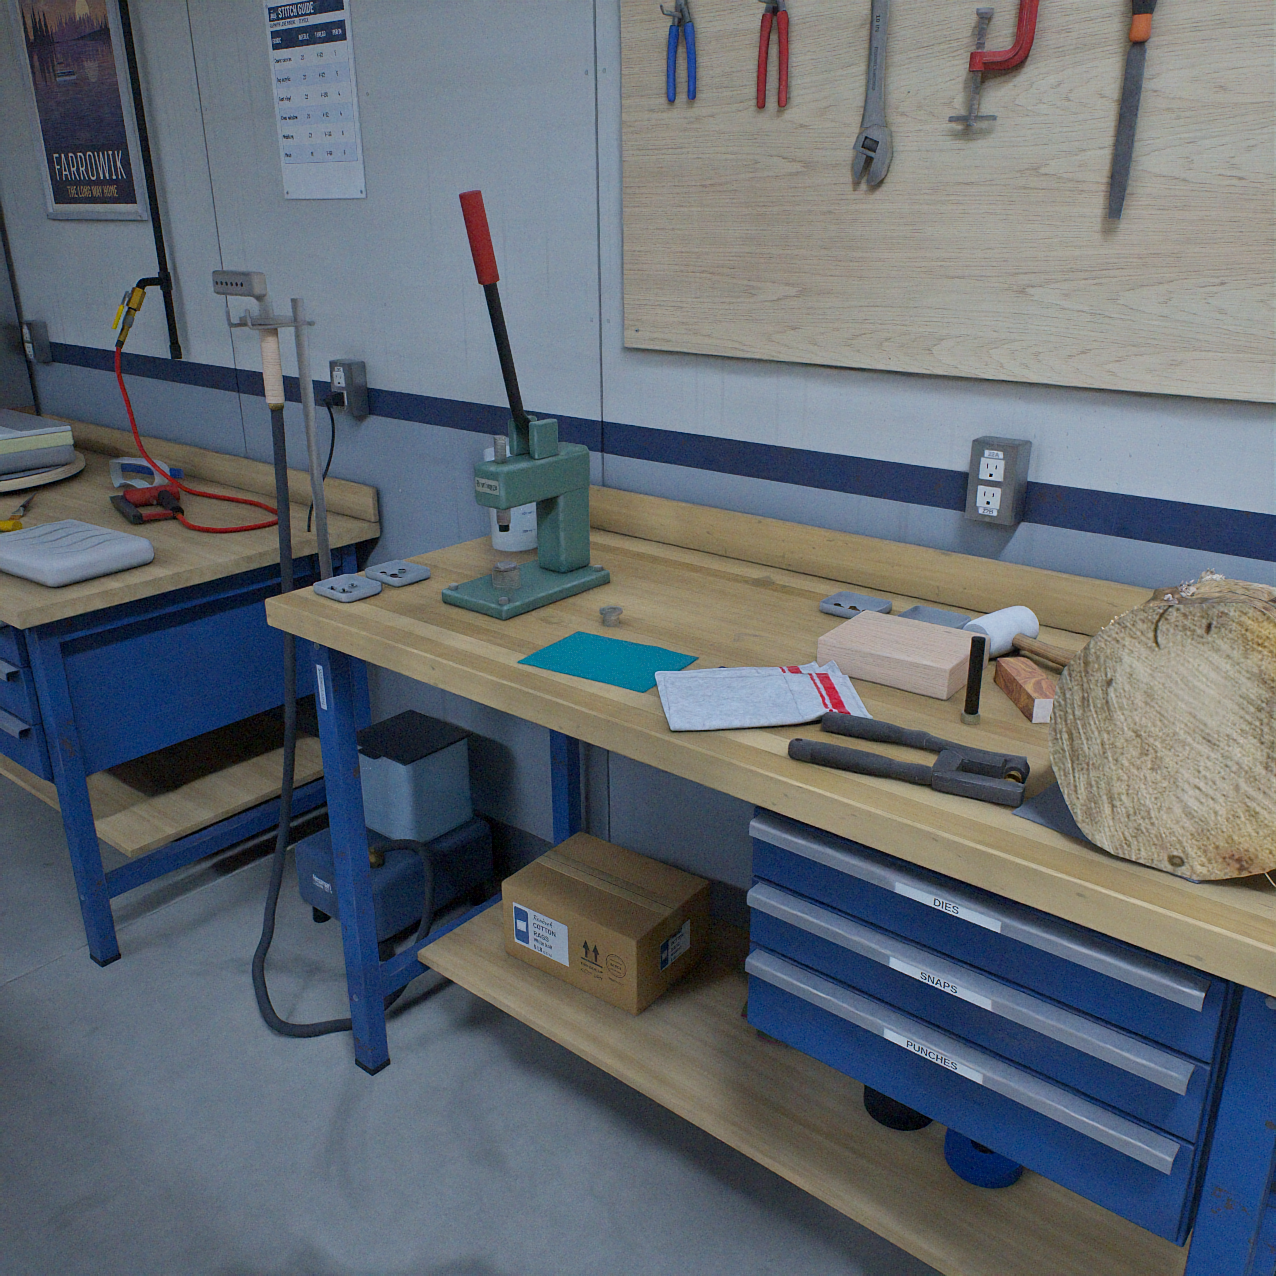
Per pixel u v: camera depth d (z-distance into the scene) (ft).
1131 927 3.292
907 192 5.270
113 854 9.133
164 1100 6.613
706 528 6.530
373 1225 5.792
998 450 5.249
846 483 5.972
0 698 7.470
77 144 9.870
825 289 5.667
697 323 6.208
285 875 8.826
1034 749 4.177
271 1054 6.962
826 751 4.025
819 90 5.408
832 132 5.423
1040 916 3.568
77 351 10.912
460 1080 6.742
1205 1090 3.383
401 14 7.073
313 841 8.030
